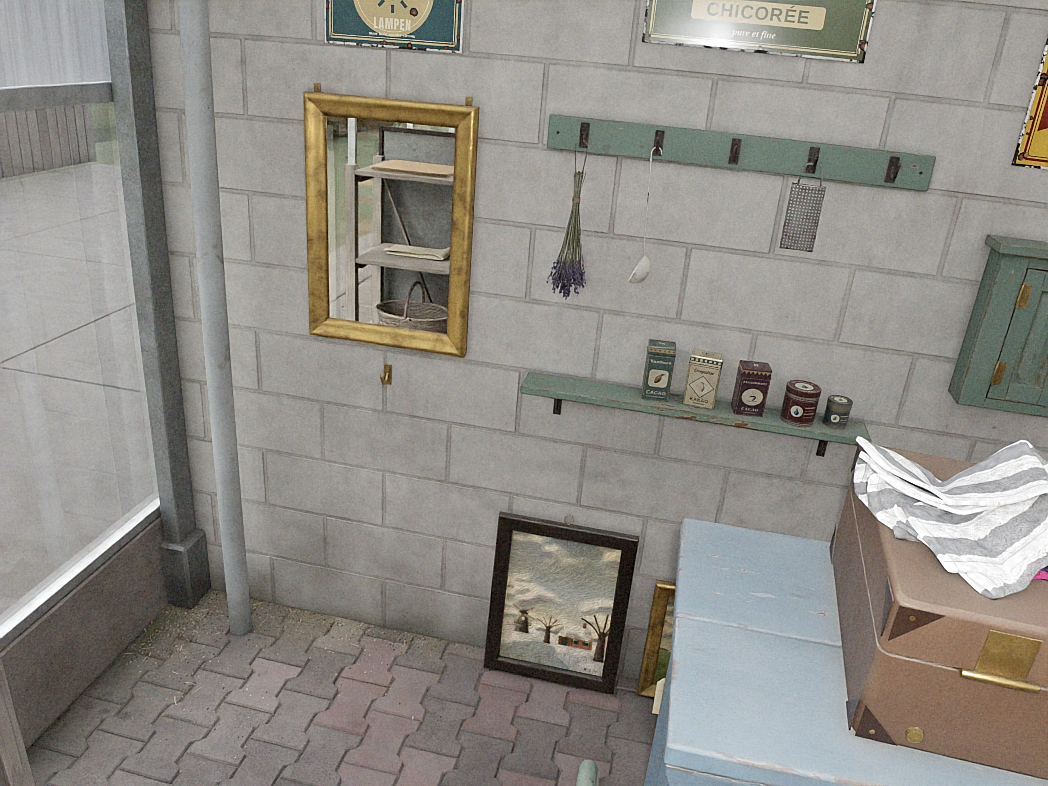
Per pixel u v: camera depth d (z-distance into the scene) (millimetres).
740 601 867
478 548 2493
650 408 2078
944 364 1989
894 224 1891
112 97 2067
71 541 2981
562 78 1919
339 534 2583
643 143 1921
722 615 843
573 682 2503
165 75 2118
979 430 2034
